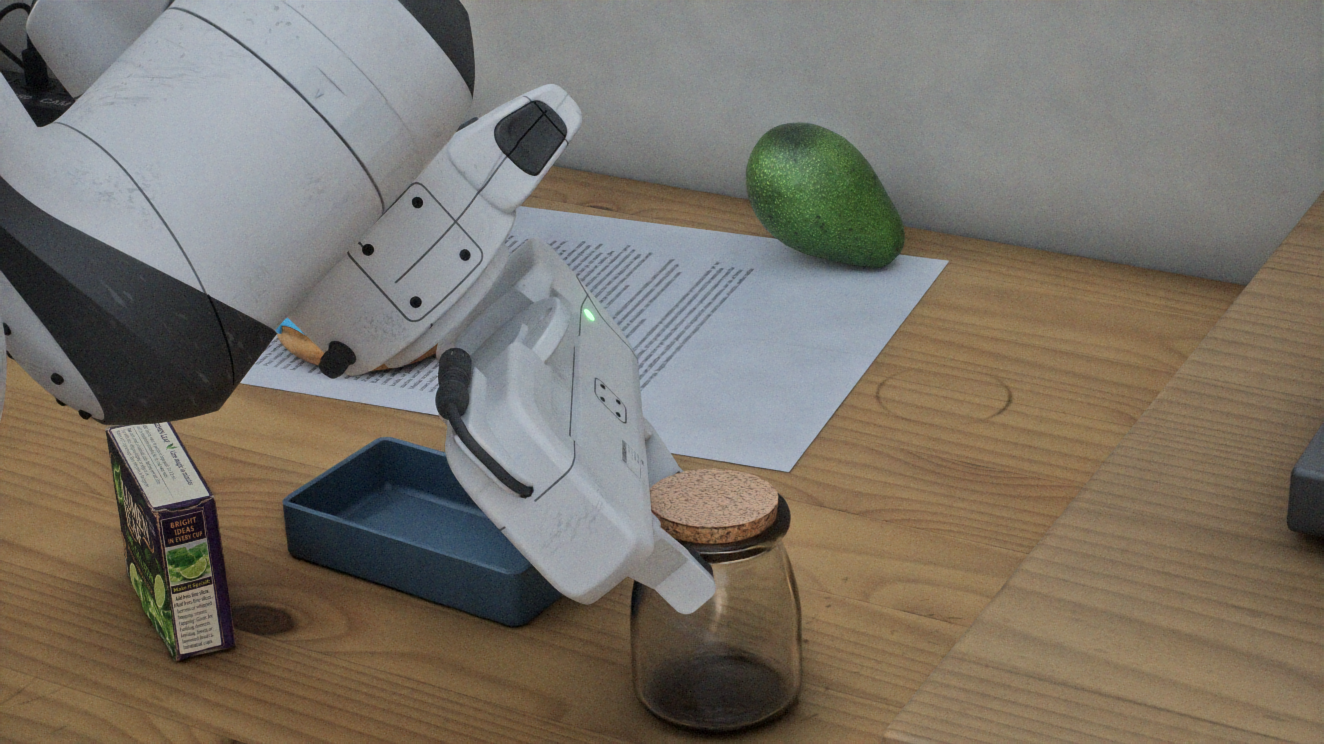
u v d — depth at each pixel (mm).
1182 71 1332
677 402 1248
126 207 759
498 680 1025
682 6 1467
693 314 1343
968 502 1148
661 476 1007
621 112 1518
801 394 1252
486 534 1129
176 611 1033
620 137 1525
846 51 1426
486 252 899
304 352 1286
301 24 779
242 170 769
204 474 1196
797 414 1232
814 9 1425
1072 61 1361
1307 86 1301
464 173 905
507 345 936
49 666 1045
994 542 1114
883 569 1096
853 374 1270
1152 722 734
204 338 771
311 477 1190
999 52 1380
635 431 954
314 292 892
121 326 755
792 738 981
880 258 1374
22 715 1012
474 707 1008
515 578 1049
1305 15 1287
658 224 1458
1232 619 784
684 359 1293
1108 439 1199
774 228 1368
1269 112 1317
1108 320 1321
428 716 1003
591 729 991
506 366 892
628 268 1401
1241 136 1330
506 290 972
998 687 754
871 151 1444
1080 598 799
